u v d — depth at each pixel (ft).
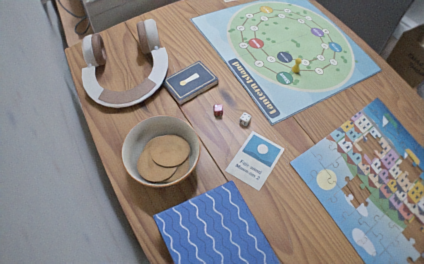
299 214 1.366
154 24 1.782
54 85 1.560
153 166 1.421
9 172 0.532
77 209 0.944
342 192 1.399
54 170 0.896
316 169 1.474
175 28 2.087
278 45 1.965
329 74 1.826
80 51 2.008
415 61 4.457
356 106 1.699
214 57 1.915
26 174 0.628
